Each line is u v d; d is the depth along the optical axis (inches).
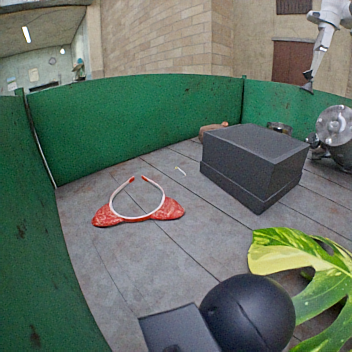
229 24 39.18
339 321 3.68
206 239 10.79
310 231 10.33
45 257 5.10
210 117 28.64
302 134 26.32
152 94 19.51
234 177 13.83
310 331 4.55
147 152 22.72
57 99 12.61
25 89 142.02
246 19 135.93
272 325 3.35
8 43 80.35
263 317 3.58
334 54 90.46
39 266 4.14
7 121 5.63
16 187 5.08
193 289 7.81
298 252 7.49
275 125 22.38
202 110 26.59
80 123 15.20
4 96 5.43
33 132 12.07
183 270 8.86
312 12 12.50
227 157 13.89
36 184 8.64
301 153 12.54
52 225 8.66
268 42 133.59
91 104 15.18
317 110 22.44
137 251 9.99
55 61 151.99
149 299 7.29
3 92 122.43
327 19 11.74
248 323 3.57
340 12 10.30
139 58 65.99
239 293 4.57
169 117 22.78
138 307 6.78
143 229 11.63
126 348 4.93
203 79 23.92
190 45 43.85
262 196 11.64
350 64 82.85
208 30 37.03
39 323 2.18
